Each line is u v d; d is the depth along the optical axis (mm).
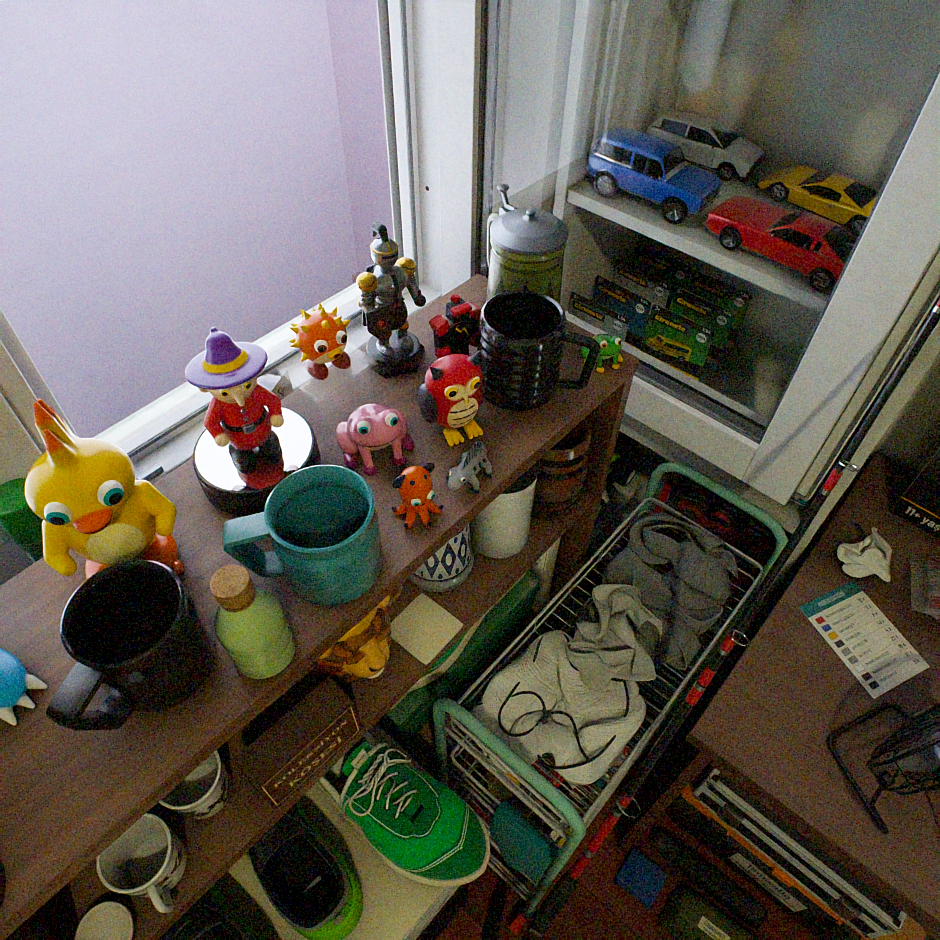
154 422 1002
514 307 710
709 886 1309
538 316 713
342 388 739
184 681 495
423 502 604
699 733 829
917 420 1072
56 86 1935
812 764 805
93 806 465
